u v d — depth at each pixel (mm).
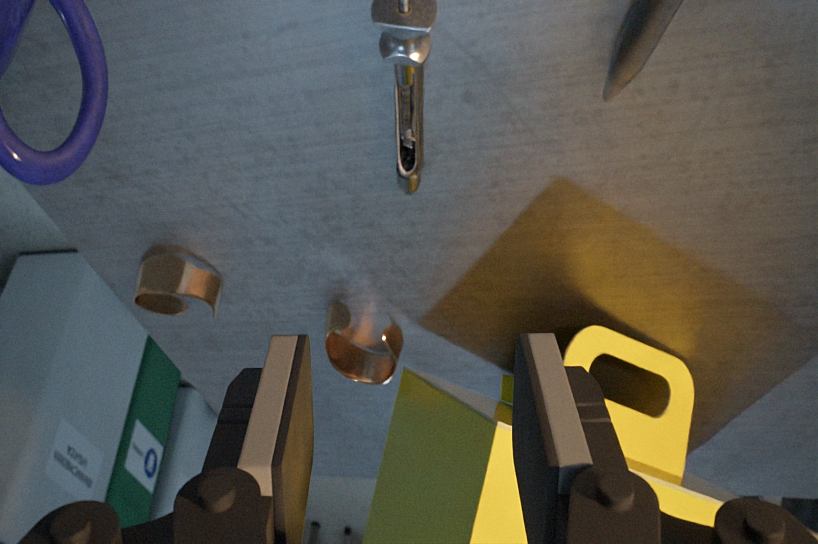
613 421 509
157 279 539
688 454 616
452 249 486
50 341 2274
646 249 453
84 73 353
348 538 3747
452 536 427
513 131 407
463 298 521
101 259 567
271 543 119
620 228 445
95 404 2358
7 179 2240
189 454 2885
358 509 3577
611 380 560
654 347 521
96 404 2362
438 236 479
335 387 642
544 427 126
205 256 540
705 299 476
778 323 480
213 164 469
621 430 511
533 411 132
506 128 406
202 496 109
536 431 129
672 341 513
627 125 390
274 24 385
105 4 395
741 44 346
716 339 503
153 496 2705
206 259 543
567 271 481
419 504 477
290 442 128
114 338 2450
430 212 464
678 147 395
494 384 593
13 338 2326
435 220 469
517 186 435
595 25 353
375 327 566
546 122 398
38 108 461
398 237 487
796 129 374
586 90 379
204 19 391
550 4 349
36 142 484
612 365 546
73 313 2306
